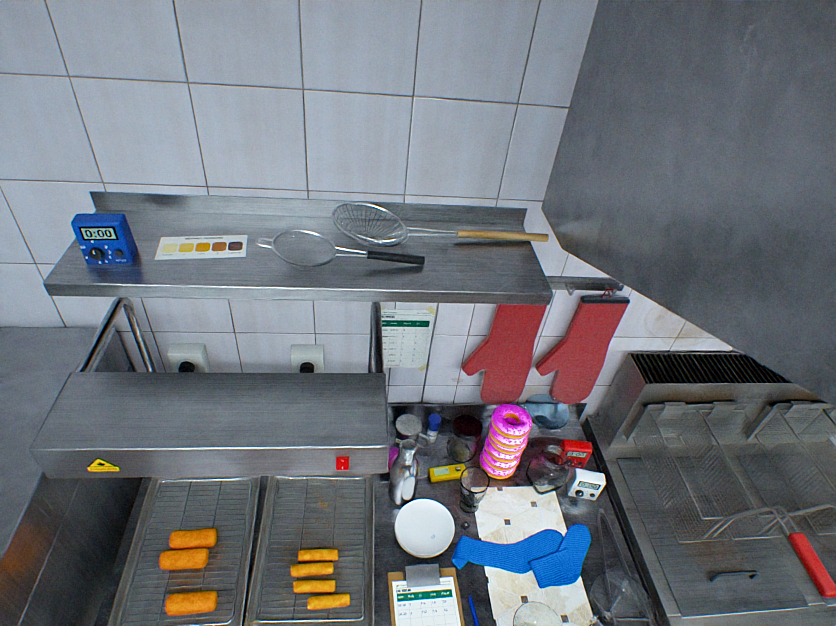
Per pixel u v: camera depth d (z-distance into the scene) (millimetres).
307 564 1184
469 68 927
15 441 984
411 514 1330
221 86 913
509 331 1323
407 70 921
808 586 1274
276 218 1081
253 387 953
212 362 1368
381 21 865
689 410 1407
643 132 730
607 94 836
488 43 902
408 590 1202
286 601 1162
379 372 1016
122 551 1209
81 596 1077
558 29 895
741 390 1410
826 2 440
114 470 870
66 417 866
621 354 1479
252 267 949
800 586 1272
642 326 1409
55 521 981
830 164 438
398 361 1421
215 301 1233
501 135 1016
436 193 1090
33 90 889
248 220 1066
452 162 1046
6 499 898
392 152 1022
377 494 1382
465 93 957
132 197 1035
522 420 1341
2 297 1174
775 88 497
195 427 876
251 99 932
